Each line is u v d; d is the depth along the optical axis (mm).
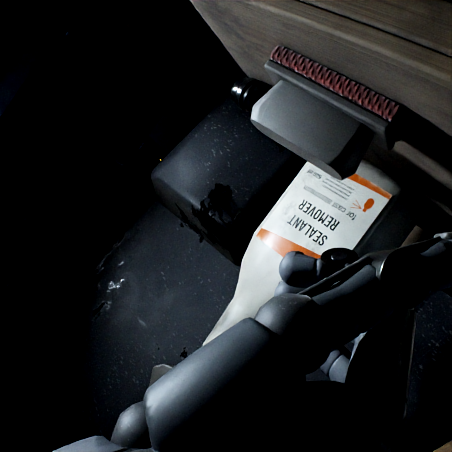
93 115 6909
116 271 590
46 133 6649
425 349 433
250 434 88
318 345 99
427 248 115
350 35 172
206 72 4635
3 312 7594
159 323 537
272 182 507
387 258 106
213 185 523
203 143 555
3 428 540
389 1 168
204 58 4171
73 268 7866
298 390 95
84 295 589
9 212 3059
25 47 2434
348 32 173
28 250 7298
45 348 572
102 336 554
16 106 6253
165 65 5748
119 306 565
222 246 525
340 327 101
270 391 90
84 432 505
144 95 5741
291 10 189
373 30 168
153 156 7746
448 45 153
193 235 576
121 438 91
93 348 550
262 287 350
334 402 93
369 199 324
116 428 96
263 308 104
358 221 323
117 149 7359
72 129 6831
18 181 6420
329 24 178
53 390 542
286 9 190
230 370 92
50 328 583
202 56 4152
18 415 541
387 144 229
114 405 509
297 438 88
